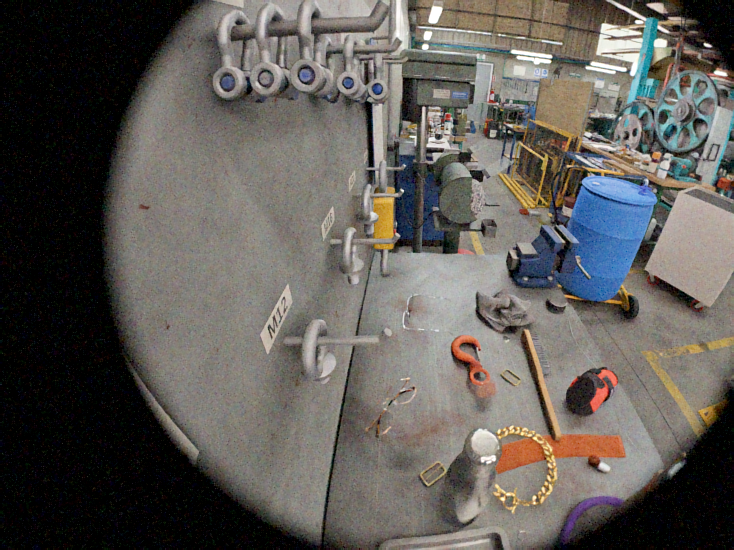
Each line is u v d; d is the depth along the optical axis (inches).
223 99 5.86
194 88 4.87
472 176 50.17
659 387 62.06
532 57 373.25
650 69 222.09
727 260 74.57
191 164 5.04
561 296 37.94
